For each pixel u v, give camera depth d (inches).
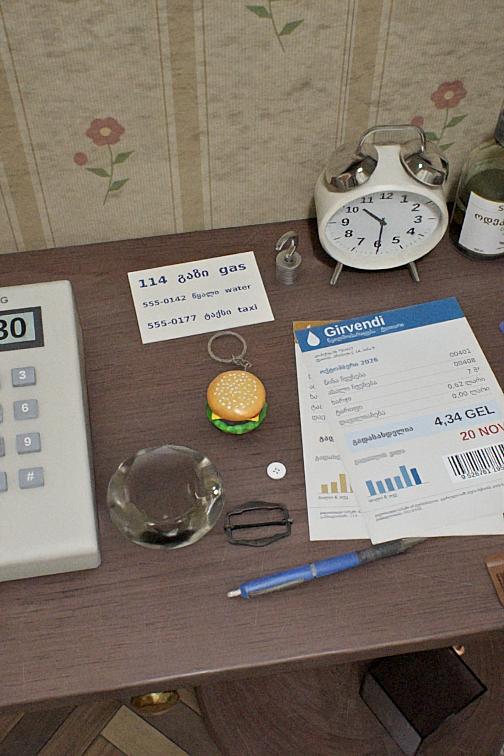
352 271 32.79
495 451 28.85
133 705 27.58
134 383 30.27
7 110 28.73
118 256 33.15
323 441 29.08
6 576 26.29
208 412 29.32
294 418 29.57
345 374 30.38
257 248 33.36
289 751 37.19
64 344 28.09
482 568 26.87
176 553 27.11
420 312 31.74
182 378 30.38
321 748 37.26
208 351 30.79
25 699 24.89
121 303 32.03
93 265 32.93
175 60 28.26
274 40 28.24
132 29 27.23
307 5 27.49
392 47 29.07
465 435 29.16
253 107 30.05
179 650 25.59
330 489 28.19
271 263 32.99
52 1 26.18
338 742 37.38
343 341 31.09
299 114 30.55
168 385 30.23
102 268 32.86
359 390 30.05
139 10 26.79
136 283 32.44
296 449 28.96
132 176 31.51
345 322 31.51
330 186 29.88
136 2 26.59
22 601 26.33
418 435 29.15
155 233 33.72
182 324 31.49
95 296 32.19
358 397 29.90
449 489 28.15
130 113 29.51
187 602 26.32
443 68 29.99
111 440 29.13
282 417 29.59
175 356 30.84
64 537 25.98
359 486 28.20
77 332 28.85
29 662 25.41
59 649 25.60
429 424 29.37
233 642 25.71
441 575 26.76
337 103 30.43
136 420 29.52
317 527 27.52
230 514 27.63
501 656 39.24
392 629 25.91
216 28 27.62
